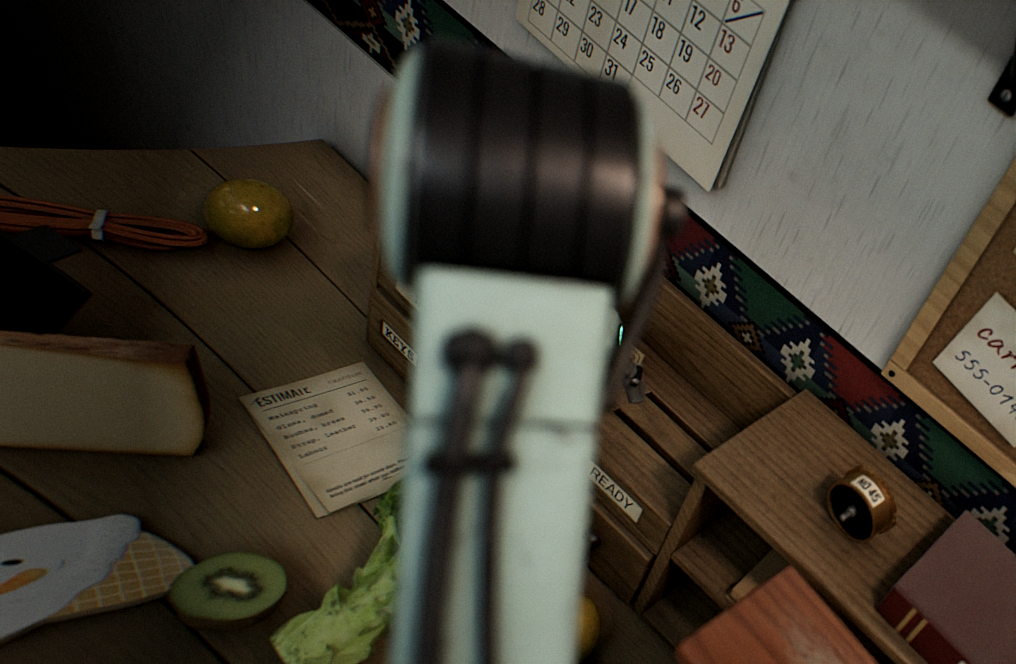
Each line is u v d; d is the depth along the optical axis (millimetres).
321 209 911
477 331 189
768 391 733
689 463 709
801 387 739
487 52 198
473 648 201
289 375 745
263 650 583
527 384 194
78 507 609
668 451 709
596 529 701
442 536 188
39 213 758
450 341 187
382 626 575
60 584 566
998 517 674
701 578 660
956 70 558
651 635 719
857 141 618
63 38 1221
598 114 199
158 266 772
